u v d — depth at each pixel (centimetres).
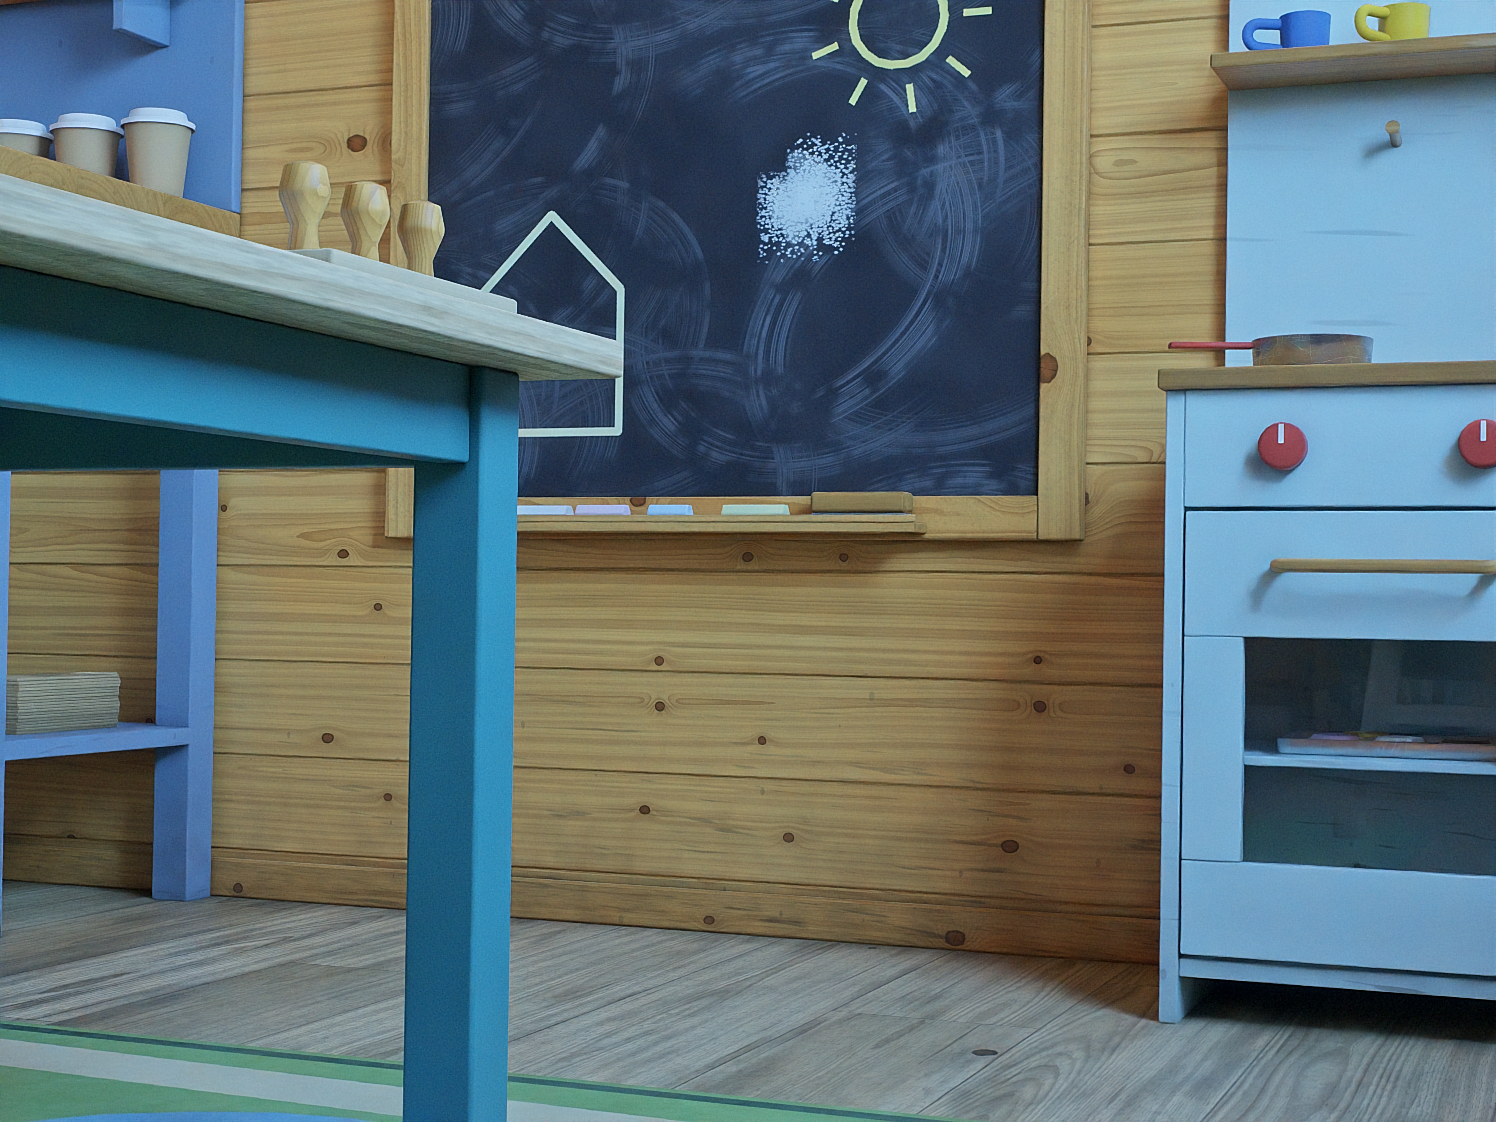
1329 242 215.6
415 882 126.4
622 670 244.6
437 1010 125.7
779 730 237.5
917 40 232.0
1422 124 212.7
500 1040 127.9
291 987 201.8
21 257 88.0
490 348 117.3
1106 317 225.5
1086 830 225.2
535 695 248.2
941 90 230.9
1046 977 213.7
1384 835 212.6
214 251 94.0
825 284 235.2
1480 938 181.3
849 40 234.8
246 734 262.0
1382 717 212.9
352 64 258.6
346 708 257.1
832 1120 150.8
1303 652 215.7
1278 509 216.9
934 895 231.0
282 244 261.6
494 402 126.6
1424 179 212.5
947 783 230.6
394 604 255.1
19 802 273.8
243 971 210.1
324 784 258.0
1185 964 190.6
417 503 126.8
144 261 89.6
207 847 260.8
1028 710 227.6
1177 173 223.2
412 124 253.0
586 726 245.9
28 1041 173.2
